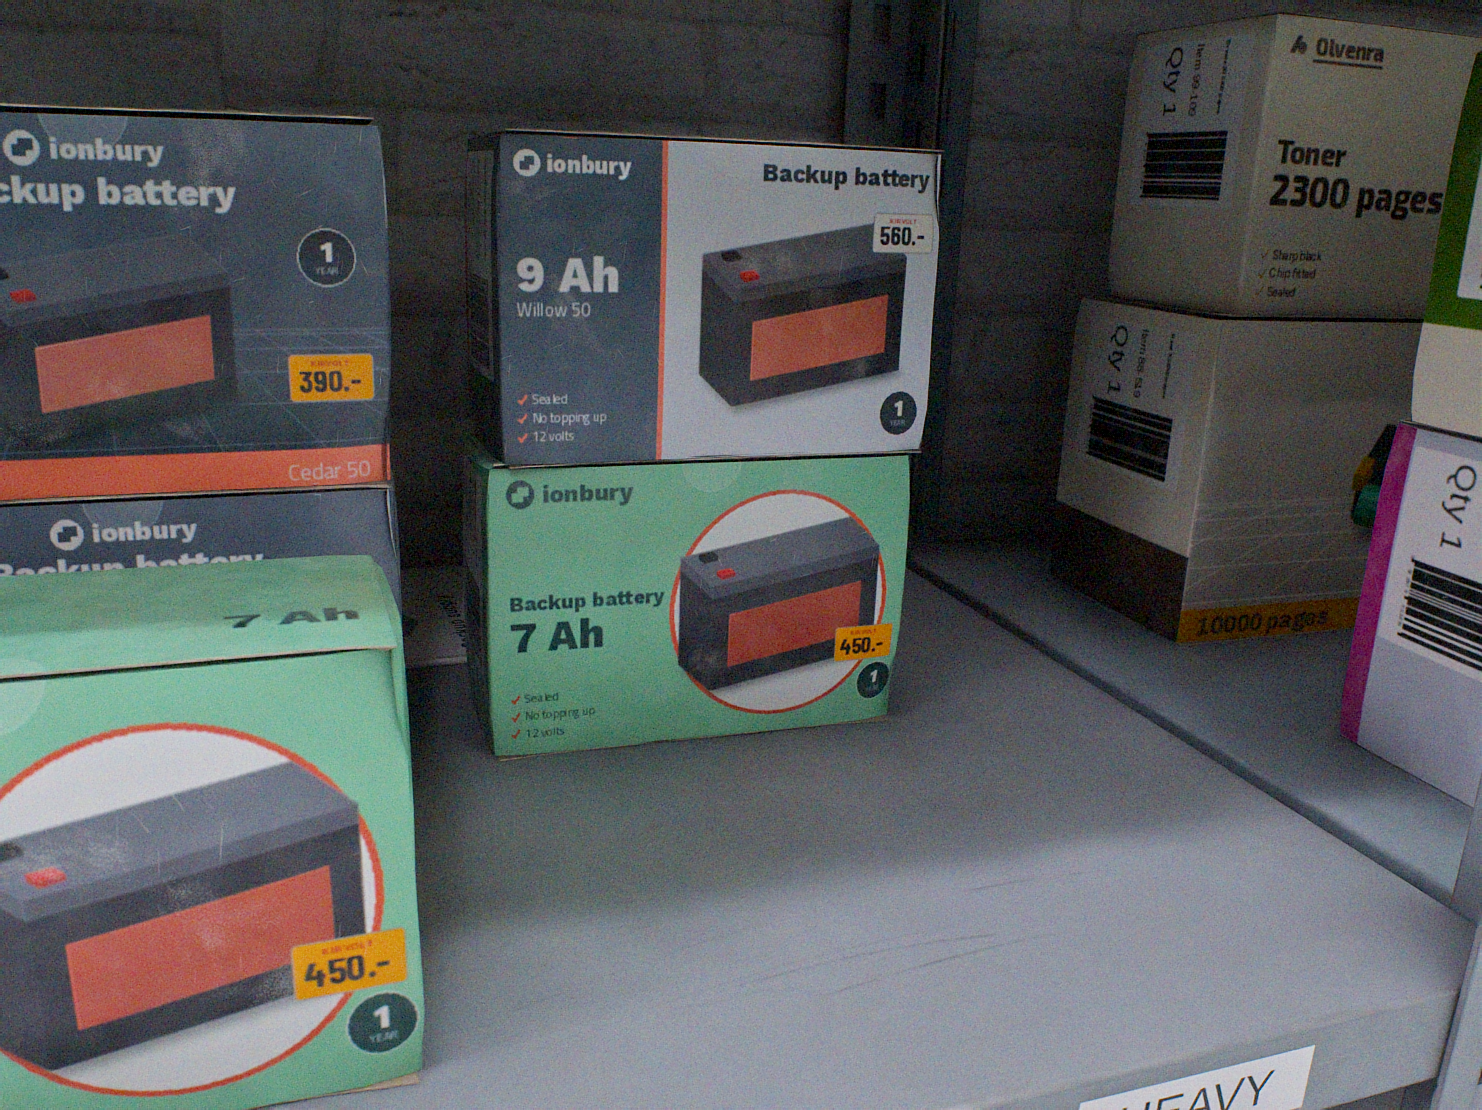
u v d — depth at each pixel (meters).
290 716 0.247
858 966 0.330
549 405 0.406
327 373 0.364
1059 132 0.708
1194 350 0.554
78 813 0.238
